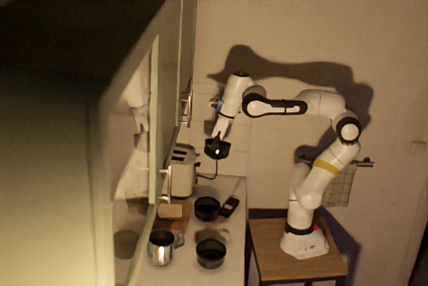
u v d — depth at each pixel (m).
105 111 0.754
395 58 2.241
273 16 2.221
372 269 2.565
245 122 2.357
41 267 0.808
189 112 1.802
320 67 2.271
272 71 2.288
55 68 0.710
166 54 1.431
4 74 0.707
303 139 2.371
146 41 1.061
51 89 0.709
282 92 2.313
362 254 2.539
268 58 2.273
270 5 2.209
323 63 2.265
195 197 2.243
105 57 0.770
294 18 2.218
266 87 2.311
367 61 2.251
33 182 0.759
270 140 2.382
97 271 0.803
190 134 2.390
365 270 2.569
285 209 2.483
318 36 2.233
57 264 0.803
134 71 0.957
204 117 2.362
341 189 2.358
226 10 2.226
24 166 0.752
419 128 2.326
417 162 2.375
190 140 2.399
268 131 2.369
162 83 1.341
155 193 1.349
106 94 0.754
